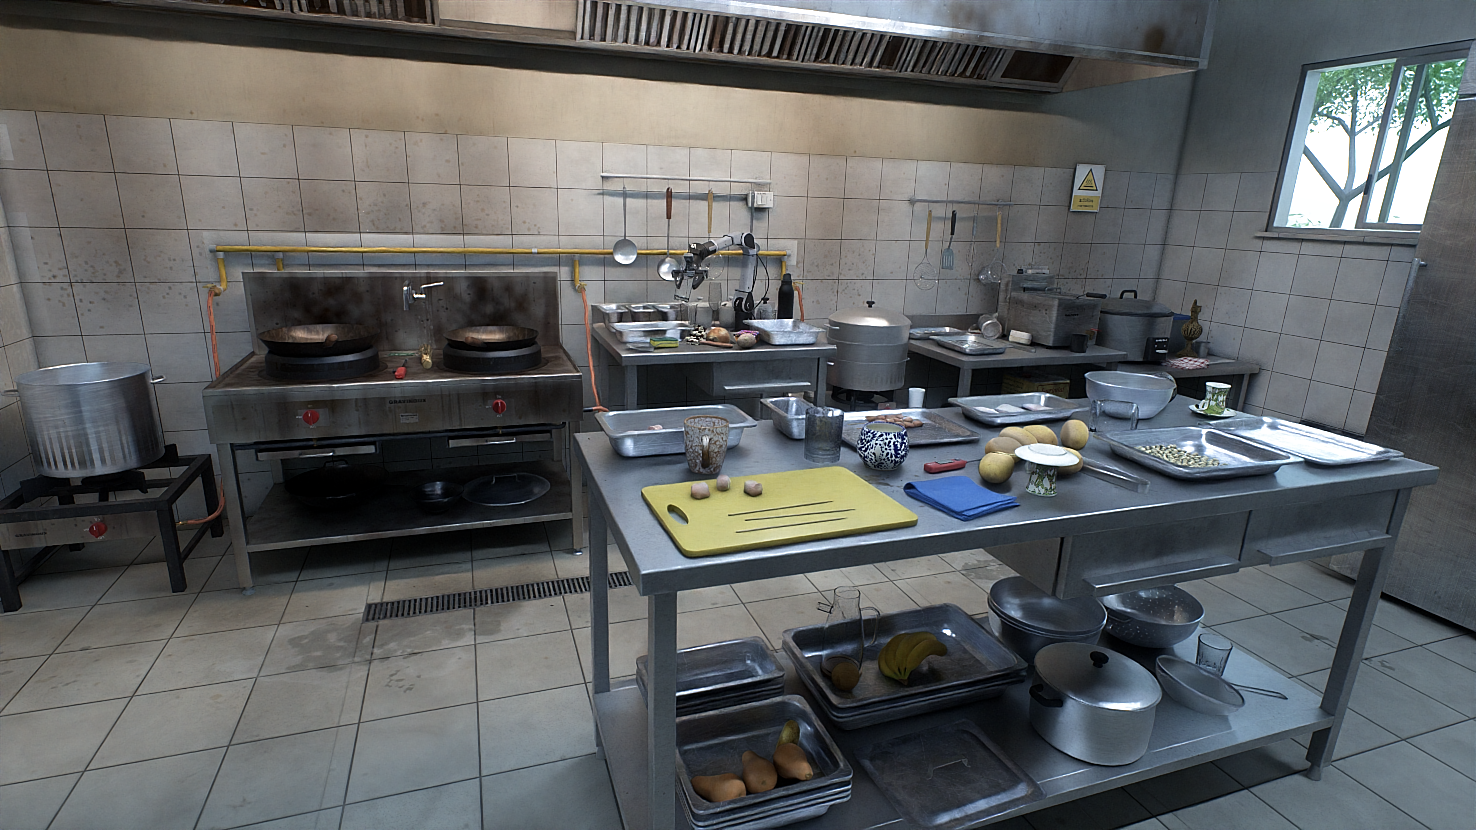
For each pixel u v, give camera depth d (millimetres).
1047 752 1698
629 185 3405
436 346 3227
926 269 4026
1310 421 3791
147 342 2962
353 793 1782
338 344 2653
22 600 2553
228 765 1855
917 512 1333
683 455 1592
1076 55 2922
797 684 1910
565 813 1743
